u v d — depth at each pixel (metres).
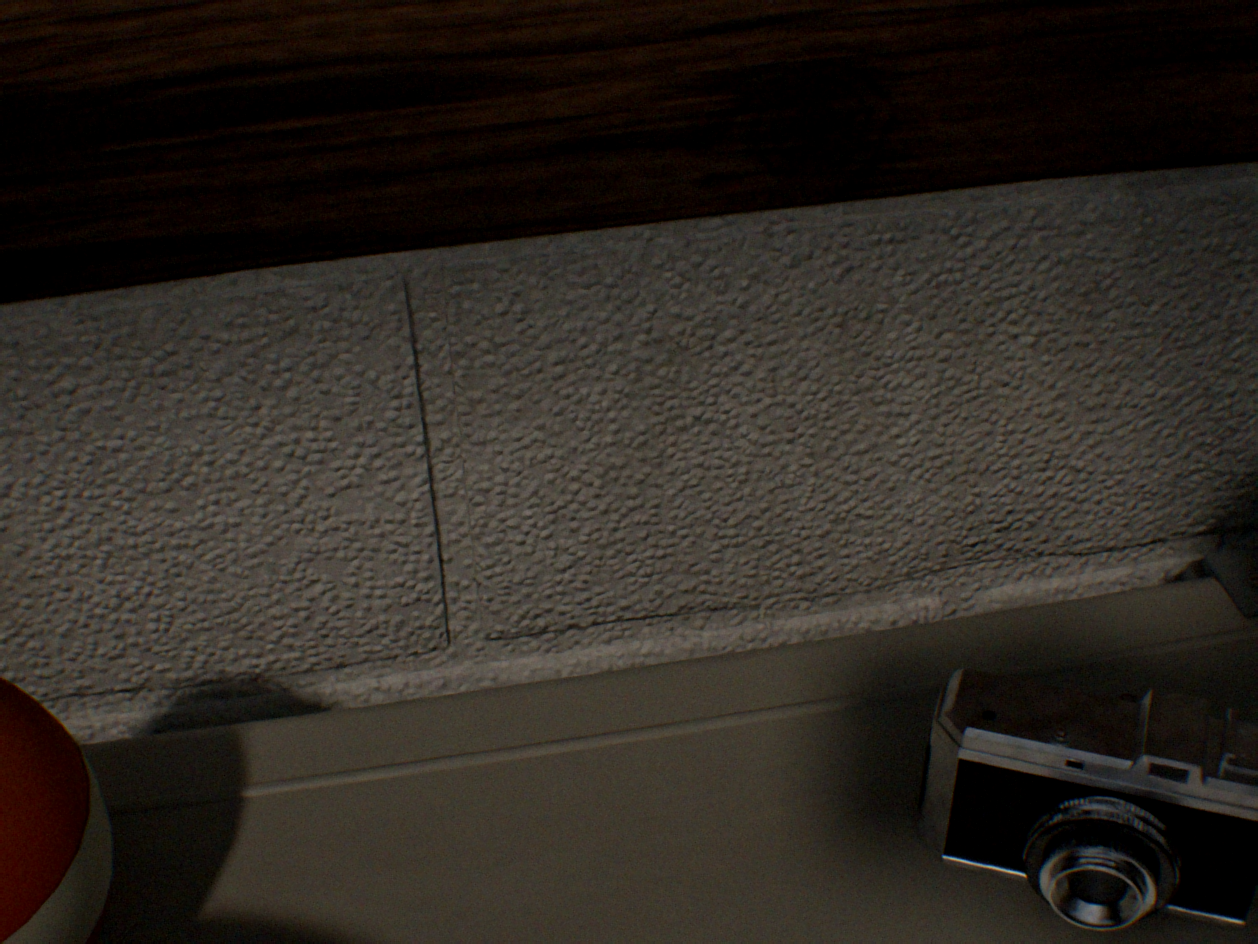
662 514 0.658
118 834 0.530
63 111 0.515
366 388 0.597
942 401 0.649
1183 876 0.479
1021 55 0.564
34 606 0.629
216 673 0.667
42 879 0.415
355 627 0.664
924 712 0.564
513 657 0.696
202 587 0.638
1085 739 0.469
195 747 0.562
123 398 0.581
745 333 0.613
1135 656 0.581
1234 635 0.586
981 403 0.653
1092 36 0.564
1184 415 0.676
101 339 0.566
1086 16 0.559
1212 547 0.734
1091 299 0.632
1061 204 0.605
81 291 0.560
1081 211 0.607
